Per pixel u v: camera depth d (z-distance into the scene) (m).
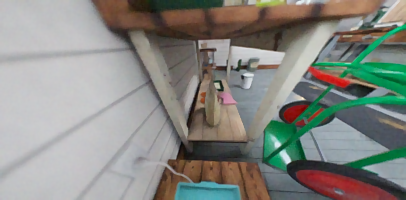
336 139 0.750
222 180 0.369
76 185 0.147
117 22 0.181
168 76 0.322
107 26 0.186
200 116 0.722
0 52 0.095
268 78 2.009
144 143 0.296
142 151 0.280
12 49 0.100
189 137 0.564
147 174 0.309
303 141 0.746
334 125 0.870
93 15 0.169
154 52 0.243
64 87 0.136
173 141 0.519
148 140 0.315
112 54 0.201
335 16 0.163
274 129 0.835
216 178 0.374
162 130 0.404
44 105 0.119
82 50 0.155
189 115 0.884
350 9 0.155
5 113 0.097
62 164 0.133
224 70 2.720
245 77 1.479
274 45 0.335
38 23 0.115
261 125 0.422
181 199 0.259
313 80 1.818
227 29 0.264
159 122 0.381
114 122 0.205
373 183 0.310
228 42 2.308
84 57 0.157
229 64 1.204
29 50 0.110
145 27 0.185
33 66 0.112
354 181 0.344
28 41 0.109
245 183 0.358
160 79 0.284
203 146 0.743
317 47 0.209
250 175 0.379
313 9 0.157
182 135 0.522
